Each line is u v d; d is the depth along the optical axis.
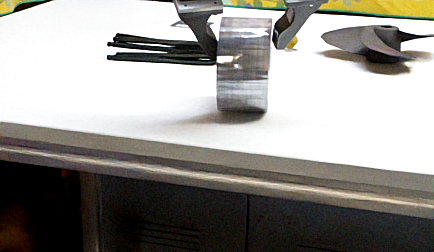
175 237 1.950
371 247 1.811
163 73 1.066
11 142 0.895
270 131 0.861
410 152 0.809
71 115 0.896
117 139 0.843
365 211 1.782
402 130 0.870
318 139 0.840
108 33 1.273
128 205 1.956
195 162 0.828
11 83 1.004
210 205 1.890
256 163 0.807
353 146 0.822
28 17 1.362
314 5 0.854
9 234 2.044
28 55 1.133
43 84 1.004
